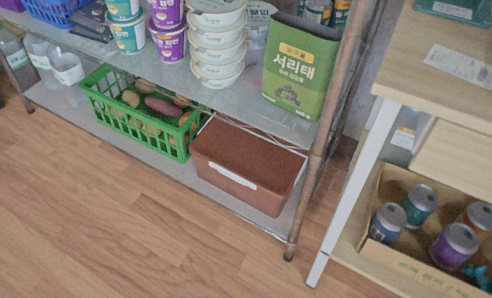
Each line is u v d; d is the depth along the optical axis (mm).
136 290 1003
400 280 807
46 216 1162
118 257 1069
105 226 1139
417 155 519
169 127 1046
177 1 807
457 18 593
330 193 1231
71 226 1138
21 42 1666
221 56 773
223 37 737
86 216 1163
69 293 997
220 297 992
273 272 1041
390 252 777
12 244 1095
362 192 969
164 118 1307
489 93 467
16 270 1040
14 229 1129
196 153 1020
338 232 775
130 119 1244
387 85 477
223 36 734
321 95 715
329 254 850
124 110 1134
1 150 1354
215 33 720
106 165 1308
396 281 805
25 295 992
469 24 589
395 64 510
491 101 456
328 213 1177
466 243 749
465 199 881
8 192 1225
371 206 845
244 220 1157
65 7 1025
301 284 1018
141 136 1244
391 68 503
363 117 1204
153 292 1000
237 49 791
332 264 1059
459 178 504
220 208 1187
